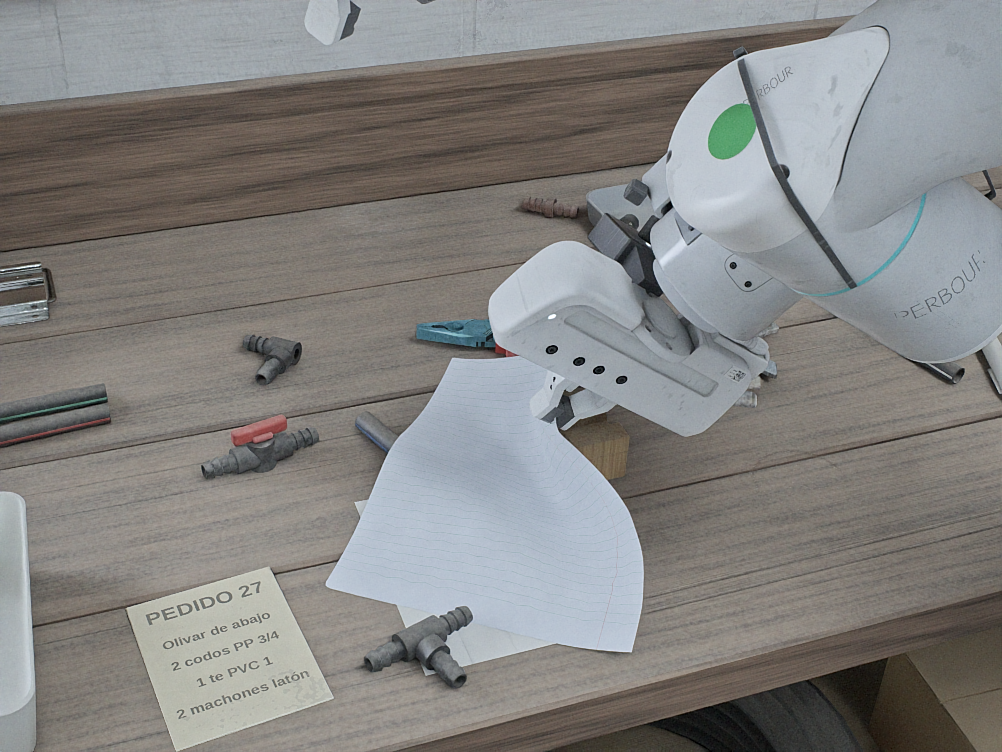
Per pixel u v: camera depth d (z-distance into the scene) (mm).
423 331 1162
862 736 1713
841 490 1030
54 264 1261
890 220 665
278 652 874
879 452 1071
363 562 945
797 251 662
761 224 642
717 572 951
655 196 868
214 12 1259
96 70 1252
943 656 1599
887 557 970
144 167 1275
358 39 1324
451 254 1302
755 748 1603
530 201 1365
